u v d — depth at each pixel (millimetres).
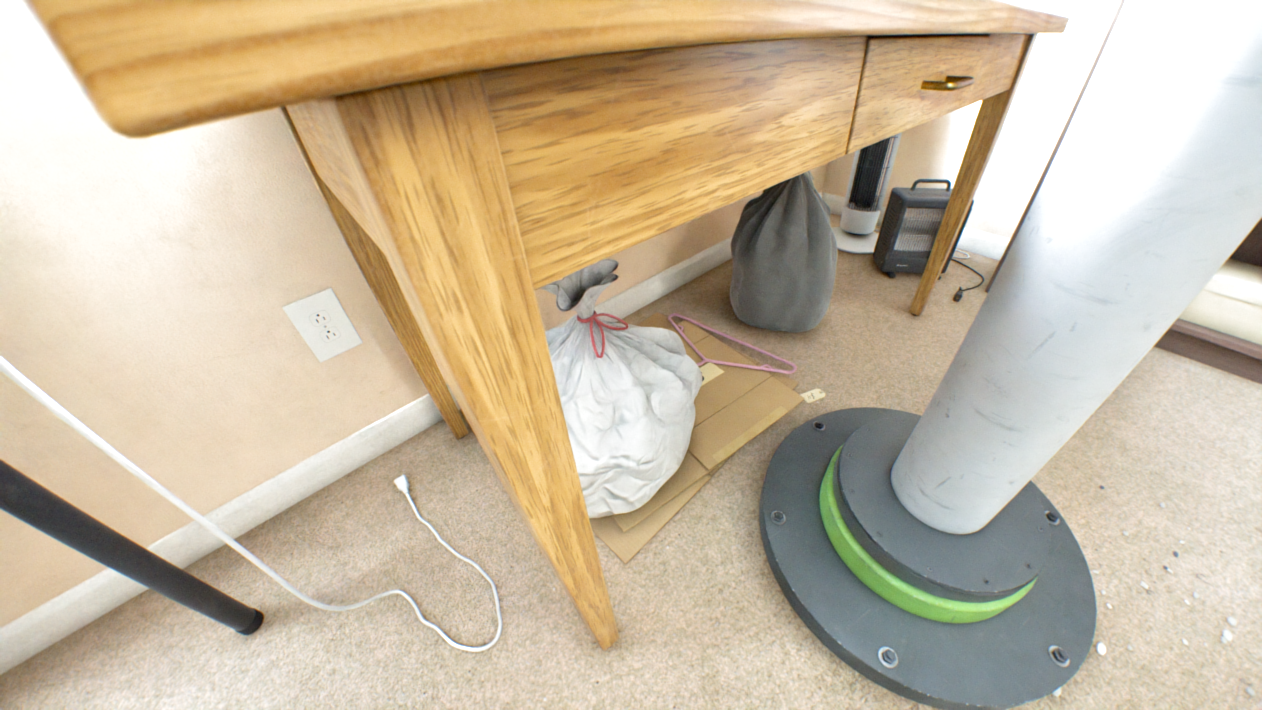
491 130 157
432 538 756
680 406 709
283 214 623
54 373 501
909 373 1002
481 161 160
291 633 625
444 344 186
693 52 213
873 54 337
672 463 758
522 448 254
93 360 527
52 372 499
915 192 1244
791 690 532
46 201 434
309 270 684
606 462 646
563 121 184
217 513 731
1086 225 300
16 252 432
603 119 197
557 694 551
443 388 850
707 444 869
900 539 547
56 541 570
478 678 571
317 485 850
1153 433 784
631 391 633
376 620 640
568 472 300
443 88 139
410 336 749
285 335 700
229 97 79
